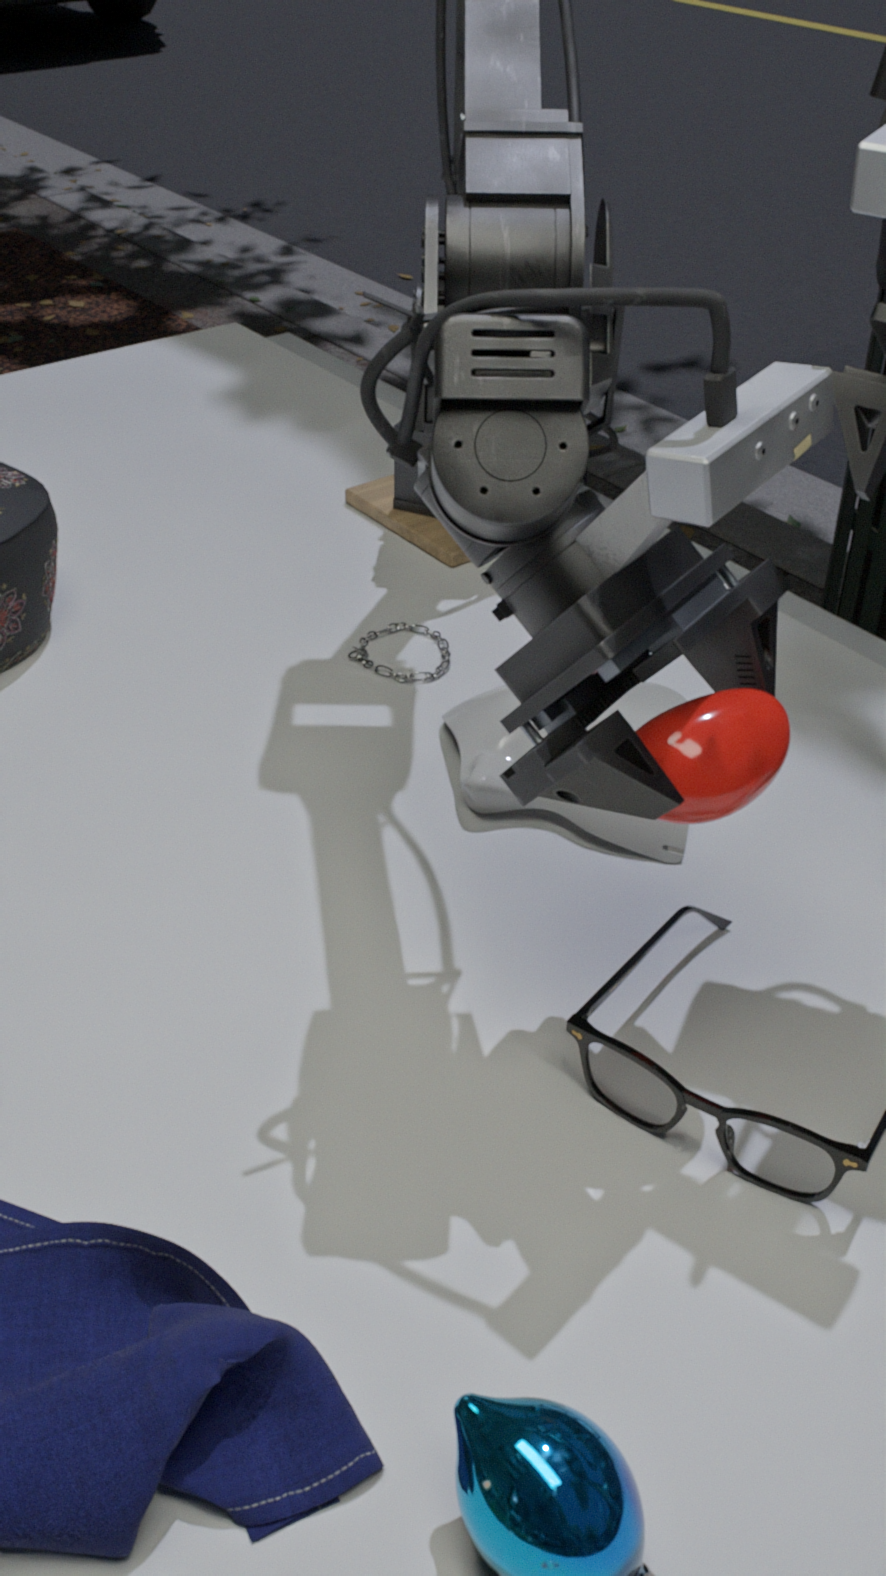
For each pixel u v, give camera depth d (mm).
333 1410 552
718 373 516
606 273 600
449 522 593
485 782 850
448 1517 535
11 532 951
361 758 914
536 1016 738
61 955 769
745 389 550
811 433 554
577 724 612
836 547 1876
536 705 605
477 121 620
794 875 829
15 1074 703
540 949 778
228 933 784
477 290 607
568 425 549
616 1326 599
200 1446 541
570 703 619
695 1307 606
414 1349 589
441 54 938
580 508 608
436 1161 665
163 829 855
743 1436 562
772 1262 624
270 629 1038
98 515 1177
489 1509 490
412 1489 543
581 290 521
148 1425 520
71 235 4240
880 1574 521
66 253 4097
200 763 908
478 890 815
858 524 1783
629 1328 598
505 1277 617
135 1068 707
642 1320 601
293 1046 720
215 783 892
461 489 549
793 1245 631
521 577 610
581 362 540
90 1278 599
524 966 767
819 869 833
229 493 1212
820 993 754
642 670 611
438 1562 522
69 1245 602
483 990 752
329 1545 527
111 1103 689
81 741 925
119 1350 547
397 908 802
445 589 1087
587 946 780
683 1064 714
